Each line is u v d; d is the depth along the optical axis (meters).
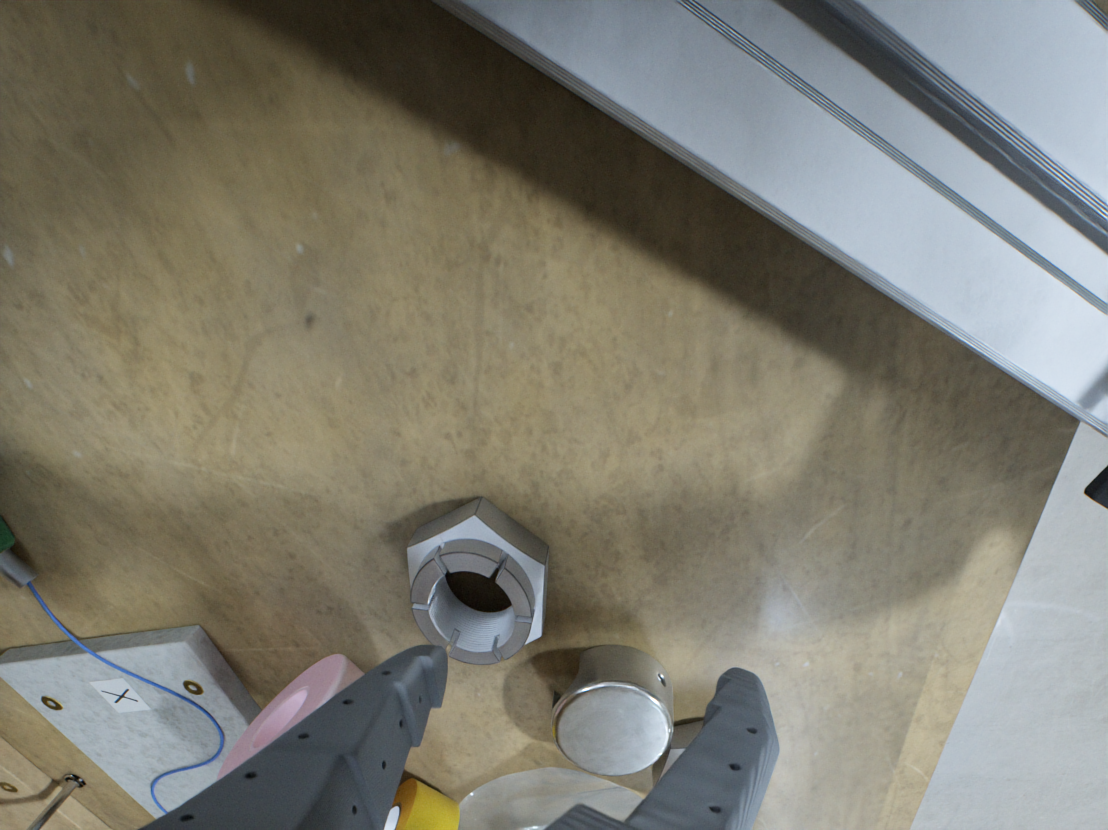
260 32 0.123
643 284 0.150
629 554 0.204
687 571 0.208
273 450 0.183
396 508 0.195
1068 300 0.120
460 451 0.181
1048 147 0.105
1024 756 1.417
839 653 0.231
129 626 0.233
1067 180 0.108
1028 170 0.112
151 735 0.261
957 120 0.107
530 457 0.182
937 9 0.094
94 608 0.228
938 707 0.249
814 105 0.102
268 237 0.146
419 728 0.106
